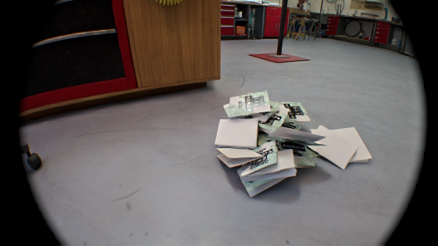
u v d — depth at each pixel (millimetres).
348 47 4196
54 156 583
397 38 4875
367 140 691
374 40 5185
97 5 713
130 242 354
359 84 1386
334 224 390
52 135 701
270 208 438
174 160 591
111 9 749
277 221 406
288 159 475
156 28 871
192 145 664
